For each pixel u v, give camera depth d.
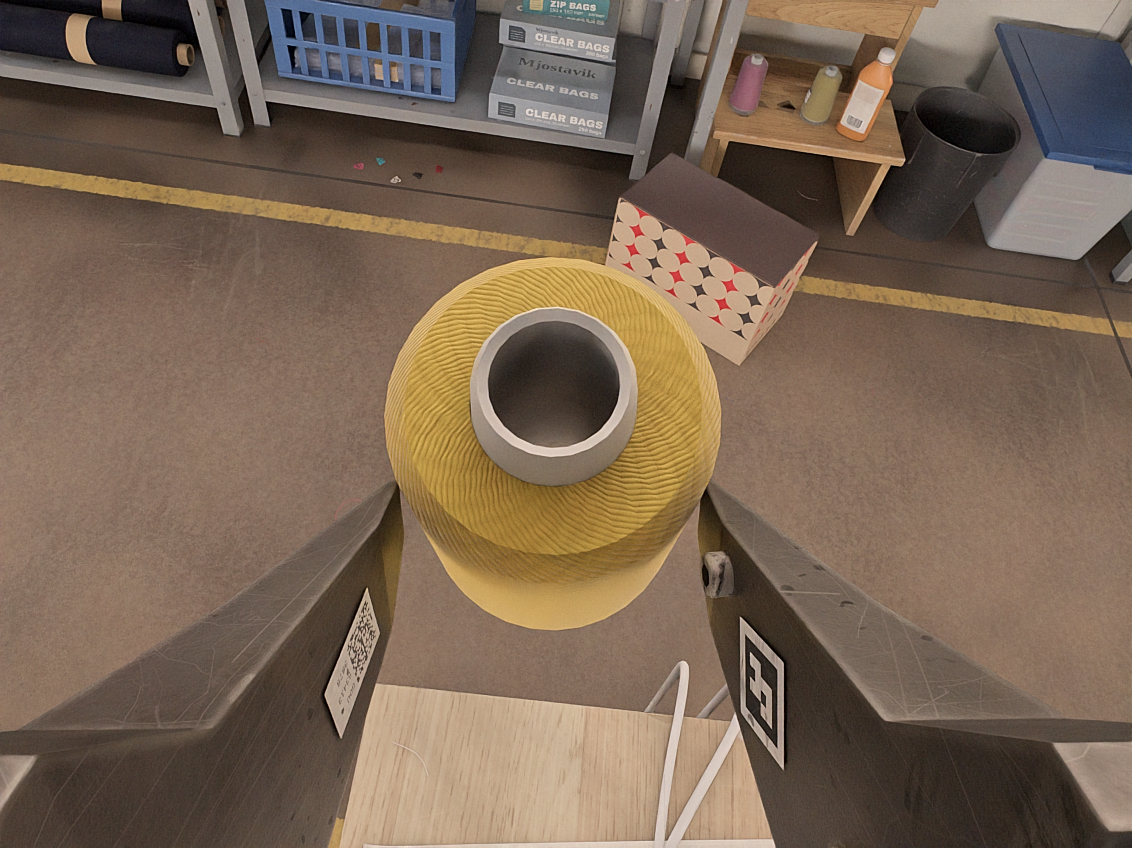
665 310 0.121
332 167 1.883
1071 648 1.427
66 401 1.462
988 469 1.624
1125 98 1.883
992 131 1.893
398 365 0.120
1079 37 2.020
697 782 0.460
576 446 0.103
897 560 1.484
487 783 0.447
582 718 0.472
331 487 1.430
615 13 1.978
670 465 0.114
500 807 0.441
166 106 1.931
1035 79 1.885
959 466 1.619
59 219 1.697
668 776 0.454
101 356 1.523
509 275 0.120
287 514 1.392
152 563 1.317
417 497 0.115
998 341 1.826
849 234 1.964
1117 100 1.874
